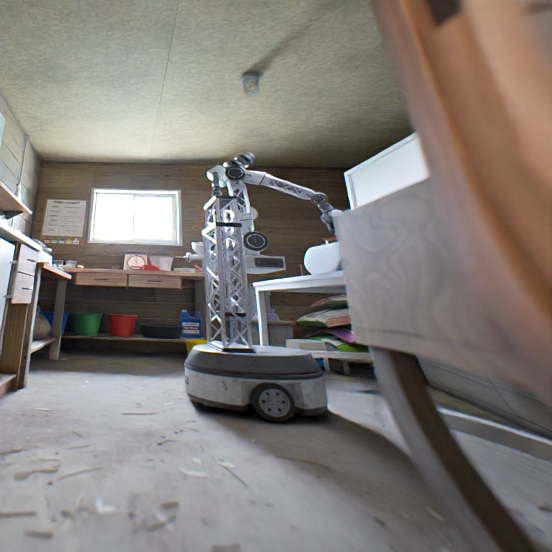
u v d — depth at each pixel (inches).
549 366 14.41
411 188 30.79
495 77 16.11
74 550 35.26
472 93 16.86
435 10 19.15
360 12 87.48
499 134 15.66
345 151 165.57
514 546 30.47
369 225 36.12
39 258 100.52
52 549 35.39
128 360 131.13
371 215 35.89
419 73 19.14
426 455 32.17
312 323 138.22
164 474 45.19
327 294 160.41
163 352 152.54
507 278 14.79
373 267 35.14
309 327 155.14
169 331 139.18
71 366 114.86
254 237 86.78
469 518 31.12
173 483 43.62
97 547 35.57
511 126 15.30
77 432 56.57
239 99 126.83
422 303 29.08
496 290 15.15
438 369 106.40
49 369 108.33
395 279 32.09
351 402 82.42
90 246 171.08
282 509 42.50
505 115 15.53
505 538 30.53
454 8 18.20
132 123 146.03
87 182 184.35
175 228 176.46
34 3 88.86
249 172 94.59
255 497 43.28
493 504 30.92
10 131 139.69
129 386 89.67
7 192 111.88
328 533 41.39
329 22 91.11
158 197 183.45
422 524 47.21
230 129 148.51
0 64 112.52
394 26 21.12
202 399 71.04
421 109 18.93
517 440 52.40
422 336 29.21
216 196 88.18
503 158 15.46
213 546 36.92
